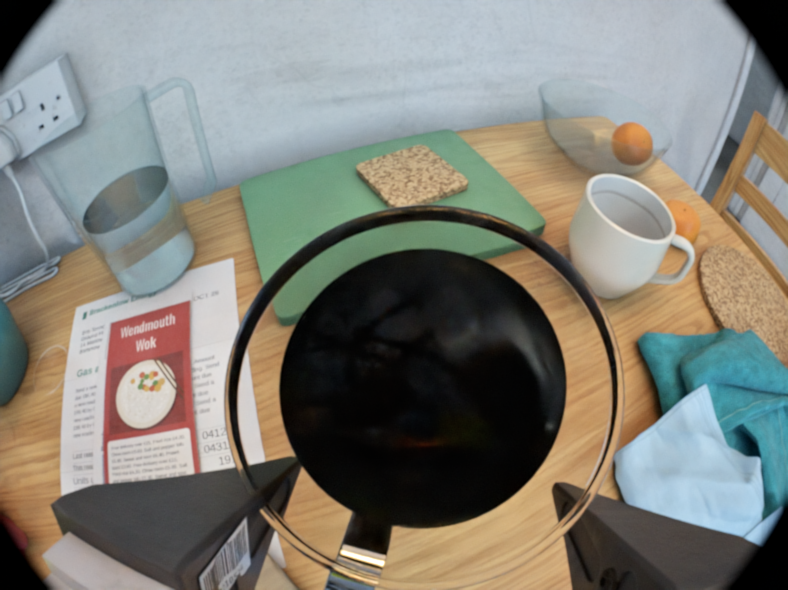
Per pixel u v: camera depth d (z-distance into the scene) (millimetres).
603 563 56
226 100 408
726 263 378
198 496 61
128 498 50
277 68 404
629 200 346
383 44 428
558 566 216
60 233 413
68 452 258
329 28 388
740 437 237
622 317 344
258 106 432
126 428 277
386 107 503
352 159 475
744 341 256
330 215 411
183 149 429
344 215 410
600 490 248
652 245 279
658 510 207
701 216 447
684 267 309
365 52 429
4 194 320
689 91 668
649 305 352
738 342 256
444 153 482
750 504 169
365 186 440
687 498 199
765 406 217
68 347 329
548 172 486
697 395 238
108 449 263
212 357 325
